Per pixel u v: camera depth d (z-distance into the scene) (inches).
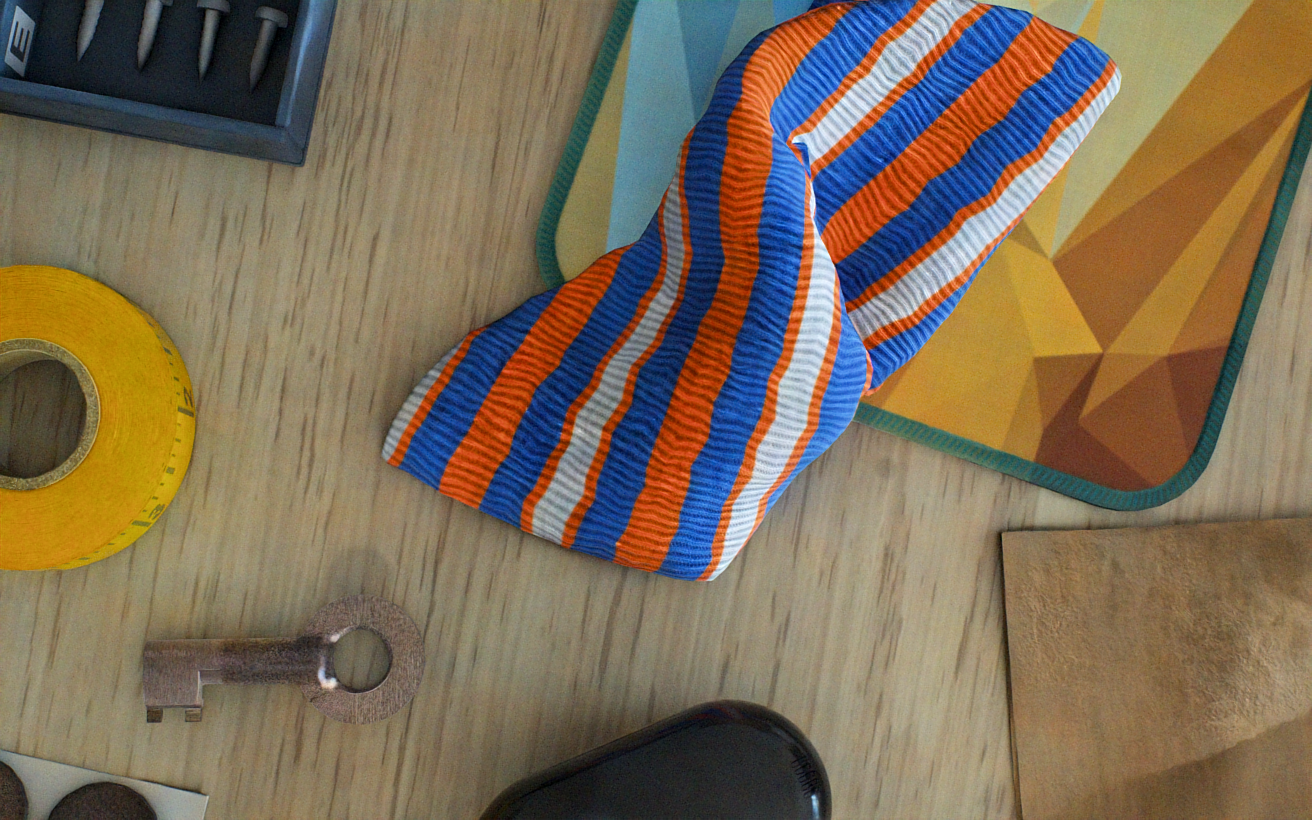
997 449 15.45
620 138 15.68
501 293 15.62
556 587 15.37
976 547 15.45
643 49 15.76
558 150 15.75
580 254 15.57
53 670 15.24
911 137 15.24
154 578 15.33
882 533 15.45
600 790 14.16
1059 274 15.61
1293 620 15.21
